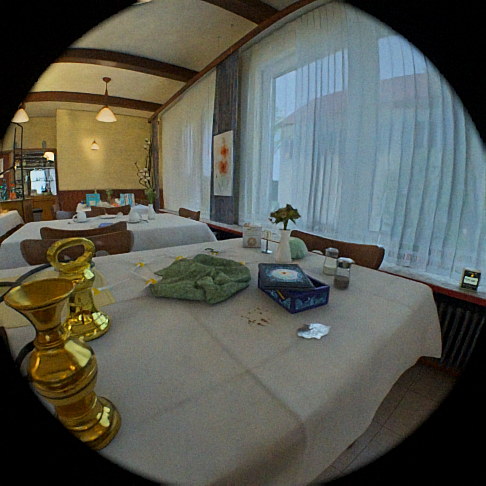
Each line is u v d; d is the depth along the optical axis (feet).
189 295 1.692
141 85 10.992
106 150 15.411
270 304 1.706
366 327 1.404
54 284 0.655
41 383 0.518
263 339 1.295
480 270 2.861
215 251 2.933
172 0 5.130
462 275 3.023
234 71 6.925
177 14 5.863
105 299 1.683
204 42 7.526
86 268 1.199
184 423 0.771
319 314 1.572
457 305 3.569
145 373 1.004
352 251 3.067
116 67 8.165
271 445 0.712
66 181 14.266
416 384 3.545
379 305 1.690
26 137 13.531
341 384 0.981
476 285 2.868
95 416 0.669
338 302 1.748
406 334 1.621
